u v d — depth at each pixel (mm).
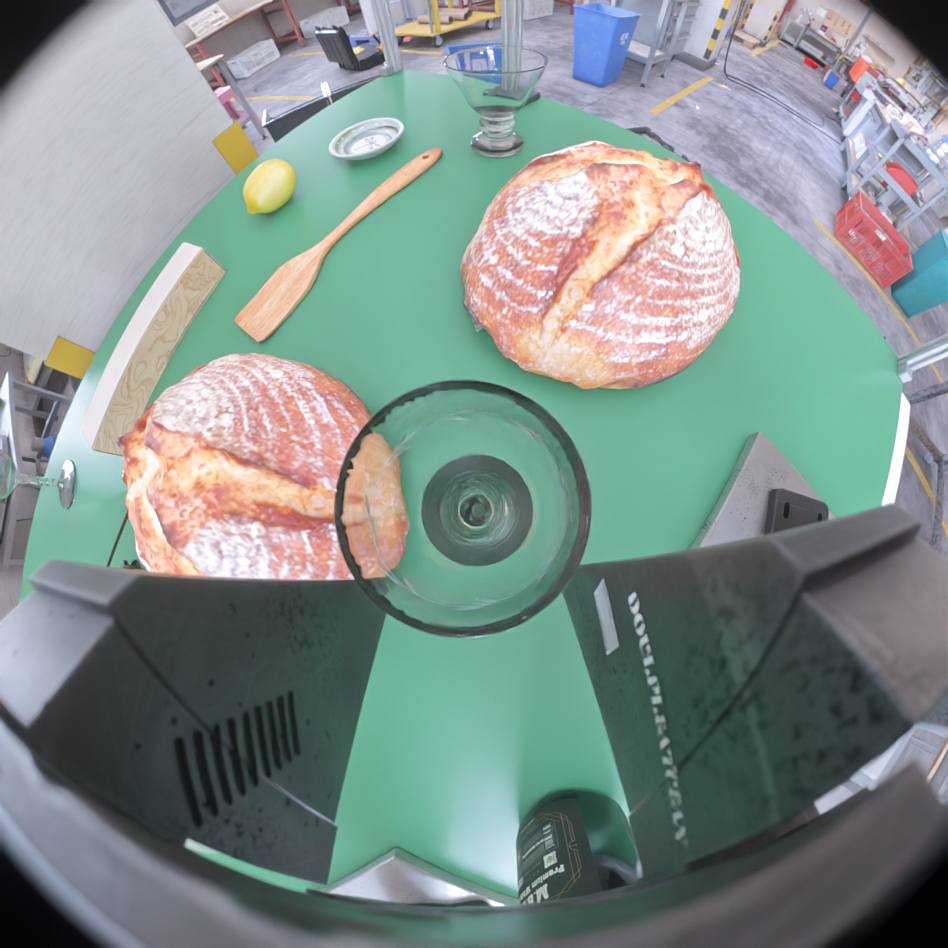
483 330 265
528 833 179
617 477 245
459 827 211
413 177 290
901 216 853
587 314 188
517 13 177
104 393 233
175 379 281
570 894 103
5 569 547
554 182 171
